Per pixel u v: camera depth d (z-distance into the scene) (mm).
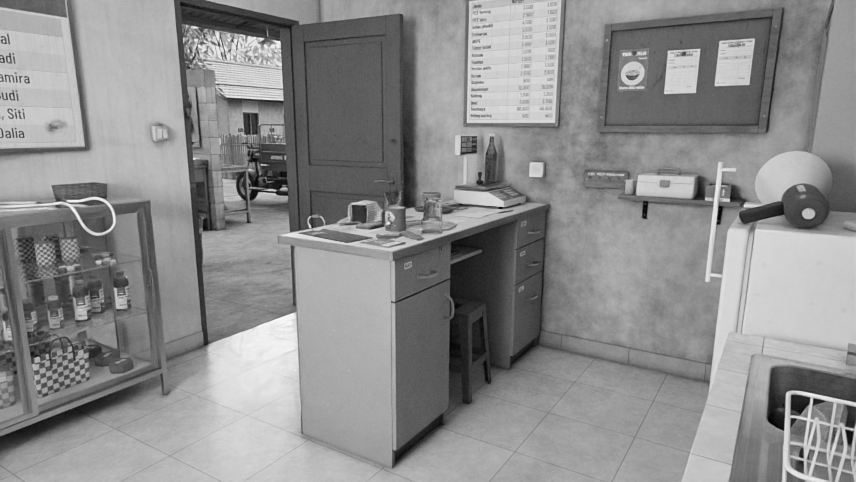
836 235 1421
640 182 2894
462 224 2635
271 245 6540
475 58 3454
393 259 2053
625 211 3146
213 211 7407
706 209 2927
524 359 3349
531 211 3136
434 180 3775
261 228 7632
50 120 2651
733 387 1166
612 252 3224
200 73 7067
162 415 2685
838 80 1824
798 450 947
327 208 3959
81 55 2745
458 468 2275
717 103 2807
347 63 3656
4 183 2538
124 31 2904
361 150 3723
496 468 2277
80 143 2773
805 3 2567
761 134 2743
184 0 3159
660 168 2906
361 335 2232
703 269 2986
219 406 2772
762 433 987
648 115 2985
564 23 3146
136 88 2988
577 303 3389
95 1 2772
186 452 2381
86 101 2787
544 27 3198
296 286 2383
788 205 1512
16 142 2546
